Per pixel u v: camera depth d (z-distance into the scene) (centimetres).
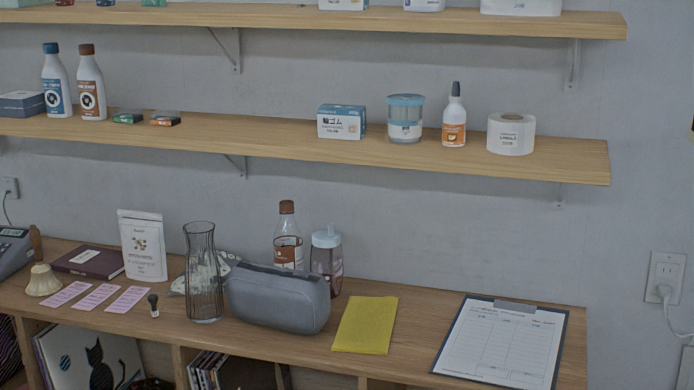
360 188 161.5
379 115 154.5
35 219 193.3
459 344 139.7
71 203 187.7
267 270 145.2
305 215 168.0
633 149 141.1
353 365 133.9
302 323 140.6
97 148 179.3
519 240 154.5
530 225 152.6
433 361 134.4
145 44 165.5
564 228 150.6
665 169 140.5
